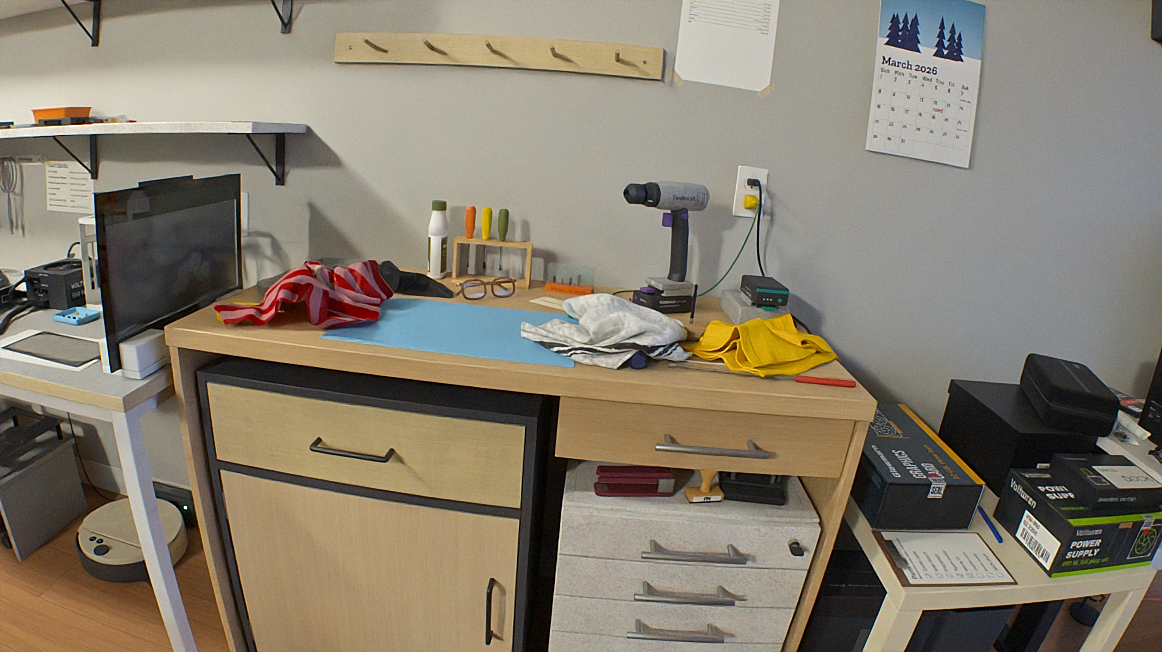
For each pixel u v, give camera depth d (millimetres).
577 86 1312
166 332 893
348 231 1426
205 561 1492
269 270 1464
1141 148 1239
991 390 1310
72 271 1164
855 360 1440
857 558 1288
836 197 1341
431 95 1333
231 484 1010
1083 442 1074
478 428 946
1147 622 1338
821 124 1300
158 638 1189
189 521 1618
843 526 1567
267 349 888
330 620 1081
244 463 995
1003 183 1301
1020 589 837
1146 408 1070
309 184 1401
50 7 1276
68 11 1300
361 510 1002
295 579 1058
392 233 1422
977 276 1365
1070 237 1320
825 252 1376
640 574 967
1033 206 1309
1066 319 1377
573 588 982
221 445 989
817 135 1308
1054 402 1092
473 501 982
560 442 920
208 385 959
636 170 1354
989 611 1182
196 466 976
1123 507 857
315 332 941
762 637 995
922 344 1420
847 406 860
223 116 1366
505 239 1329
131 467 885
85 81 1352
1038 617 1210
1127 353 1388
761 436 901
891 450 1110
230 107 1359
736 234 1378
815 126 1303
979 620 1194
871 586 1189
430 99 1336
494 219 1401
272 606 1084
